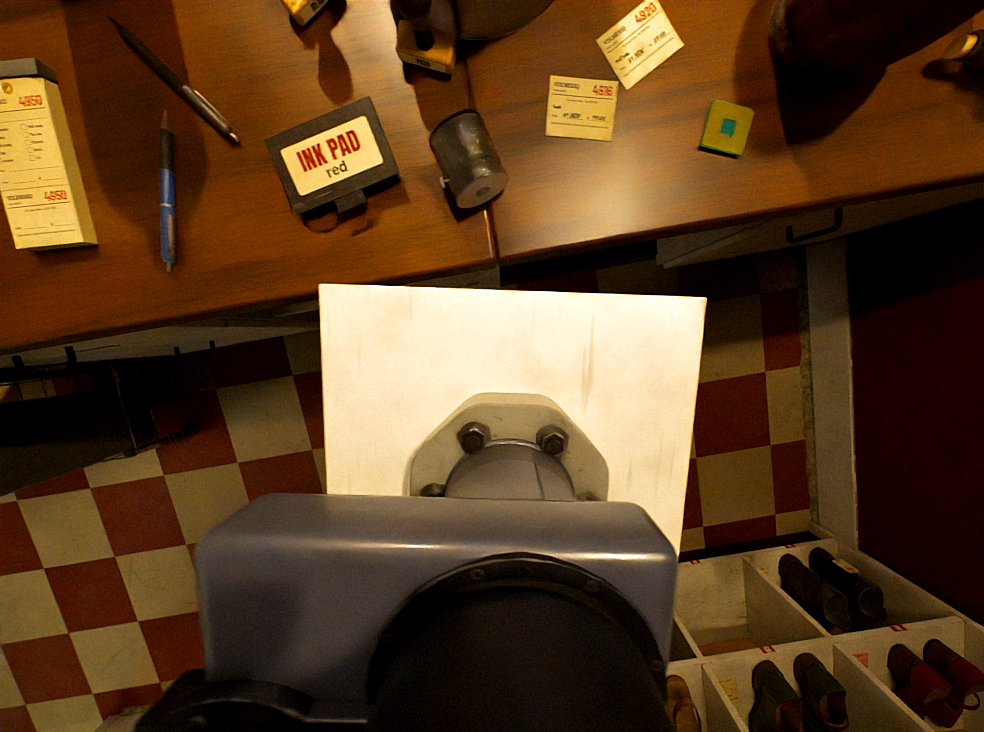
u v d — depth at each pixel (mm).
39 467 862
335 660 121
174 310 323
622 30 295
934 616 967
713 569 1249
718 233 795
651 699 92
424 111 303
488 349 291
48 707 1429
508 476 194
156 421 1271
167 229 305
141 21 291
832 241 1107
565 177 311
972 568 899
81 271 317
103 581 1356
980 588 890
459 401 296
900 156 313
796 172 313
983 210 769
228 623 118
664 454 305
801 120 307
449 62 283
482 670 86
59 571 1348
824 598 1068
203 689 119
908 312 943
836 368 1167
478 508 140
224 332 783
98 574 1351
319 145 291
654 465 307
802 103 306
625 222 317
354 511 134
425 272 323
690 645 959
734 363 1269
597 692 83
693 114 306
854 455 1163
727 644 1276
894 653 895
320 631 119
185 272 319
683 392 298
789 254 1218
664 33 296
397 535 121
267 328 848
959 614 913
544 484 193
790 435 1309
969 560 903
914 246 905
